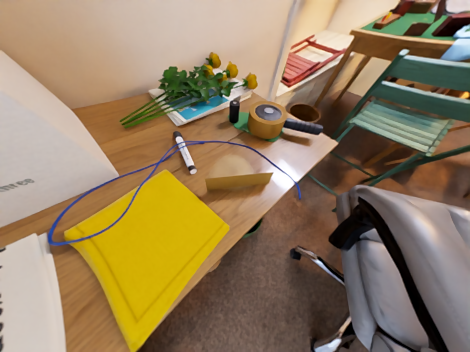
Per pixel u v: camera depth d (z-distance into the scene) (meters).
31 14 0.333
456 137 1.600
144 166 0.330
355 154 1.416
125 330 0.195
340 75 1.703
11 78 0.230
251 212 0.288
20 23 0.333
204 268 0.233
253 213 0.287
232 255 0.874
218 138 0.397
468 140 1.579
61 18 0.349
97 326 0.200
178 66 0.521
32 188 0.242
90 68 0.404
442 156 0.723
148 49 0.447
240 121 0.440
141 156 0.345
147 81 0.490
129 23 0.401
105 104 0.436
